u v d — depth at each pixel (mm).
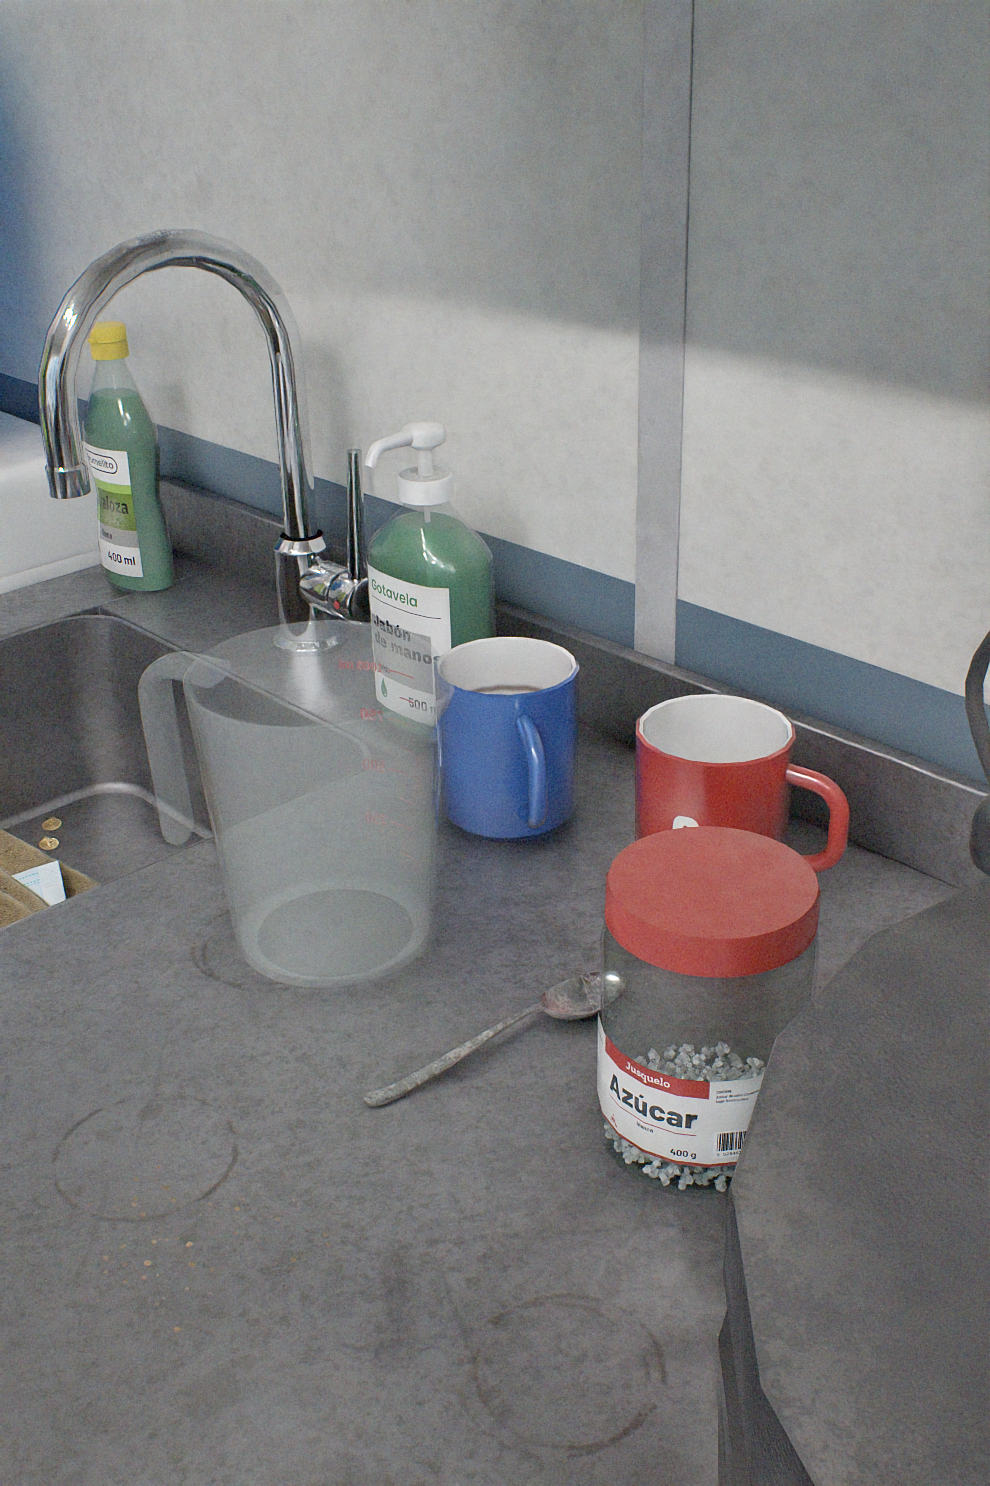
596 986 720
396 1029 702
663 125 787
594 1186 609
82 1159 628
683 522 873
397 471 1050
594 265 857
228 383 1167
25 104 1253
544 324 901
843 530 793
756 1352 138
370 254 995
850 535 791
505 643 869
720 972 550
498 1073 673
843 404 767
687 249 805
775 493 817
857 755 815
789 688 855
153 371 1242
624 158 815
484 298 931
